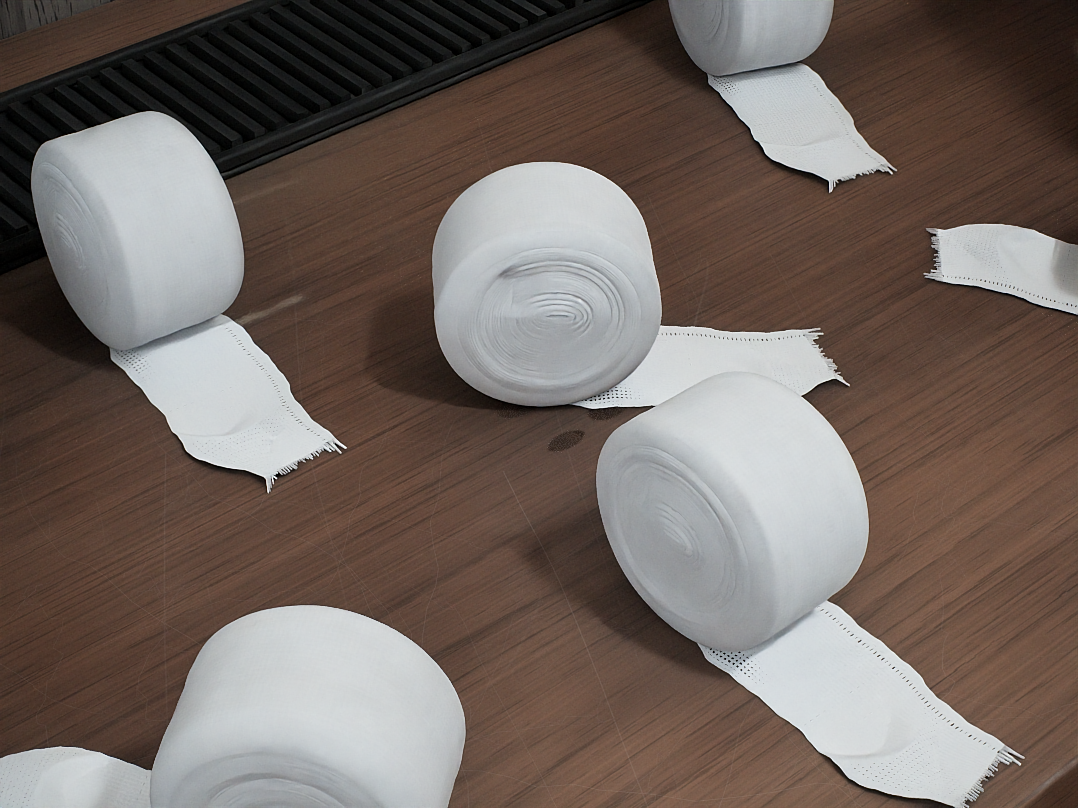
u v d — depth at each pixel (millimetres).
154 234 720
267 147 857
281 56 910
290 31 938
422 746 545
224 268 739
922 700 643
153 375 751
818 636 661
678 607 650
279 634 551
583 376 733
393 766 533
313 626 552
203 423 733
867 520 636
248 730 529
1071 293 808
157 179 723
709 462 612
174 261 725
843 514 626
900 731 631
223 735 531
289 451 723
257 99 882
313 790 535
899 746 624
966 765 623
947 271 816
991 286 810
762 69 924
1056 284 812
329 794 535
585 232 699
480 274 703
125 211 715
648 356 768
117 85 889
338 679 540
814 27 895
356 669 544
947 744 630
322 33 926
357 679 542
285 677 538
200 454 718
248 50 913
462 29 934
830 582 635
